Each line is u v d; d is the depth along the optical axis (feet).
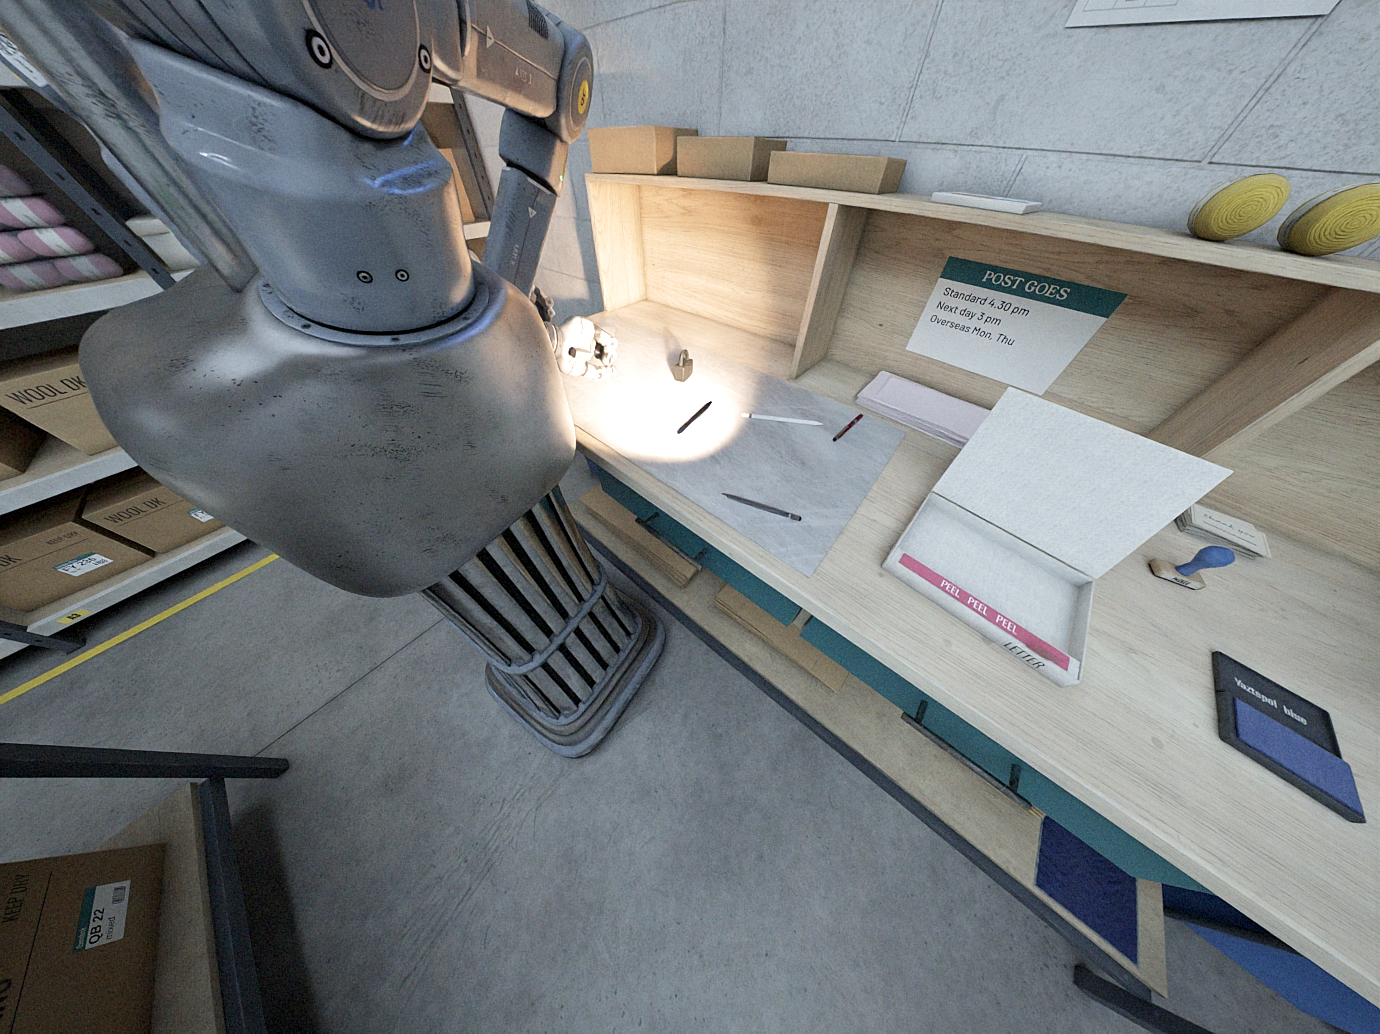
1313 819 0.909
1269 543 1.670
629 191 3.174
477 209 5.357
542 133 1.194
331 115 0.476
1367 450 1.387
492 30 0.723
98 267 2.988
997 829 2.489
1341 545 1.581
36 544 3.405
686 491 1.857
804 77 2.019
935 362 2.468
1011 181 1.727
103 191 3.355
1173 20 1.178
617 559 4.304
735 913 2.597
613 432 2.201
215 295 0.812
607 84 2.836
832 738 3.006
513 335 1.019
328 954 2.354
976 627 1.336
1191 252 1.160
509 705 3.139
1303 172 1.179
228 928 2.041
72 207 3.323
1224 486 1.773
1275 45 1.084
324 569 0.900
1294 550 1.638
